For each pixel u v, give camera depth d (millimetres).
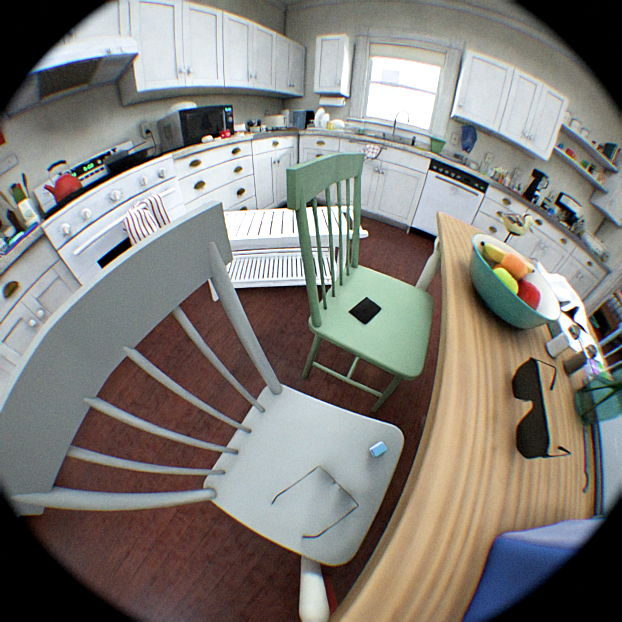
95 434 551
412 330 624
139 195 687
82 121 370
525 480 99
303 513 285
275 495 311
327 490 325
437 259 685
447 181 1326
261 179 1597
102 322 111
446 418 180
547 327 270
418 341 596
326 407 464
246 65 886
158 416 732
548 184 973
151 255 139
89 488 335
